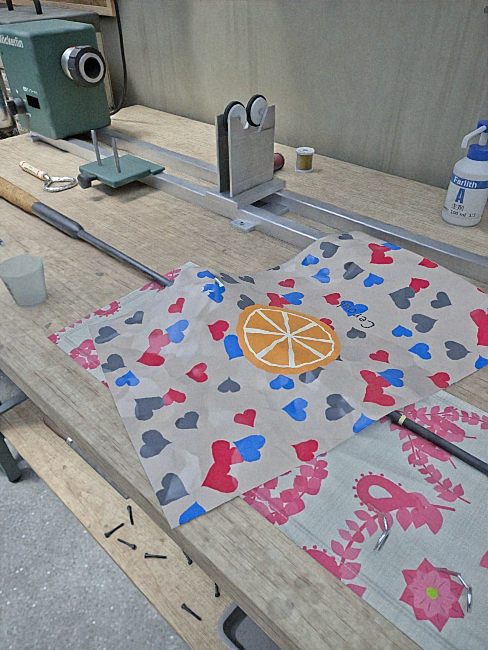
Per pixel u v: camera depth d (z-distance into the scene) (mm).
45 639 962
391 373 405
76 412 381
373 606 267
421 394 385
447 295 468
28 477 1254
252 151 615
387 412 363
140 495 327
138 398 389
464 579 277
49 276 536
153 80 1037
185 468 337
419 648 251
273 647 770
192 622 803
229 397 388
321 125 808
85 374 414
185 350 424
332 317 470
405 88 686
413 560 286
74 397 393
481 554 288
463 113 650
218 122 580
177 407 381
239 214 624
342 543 295
